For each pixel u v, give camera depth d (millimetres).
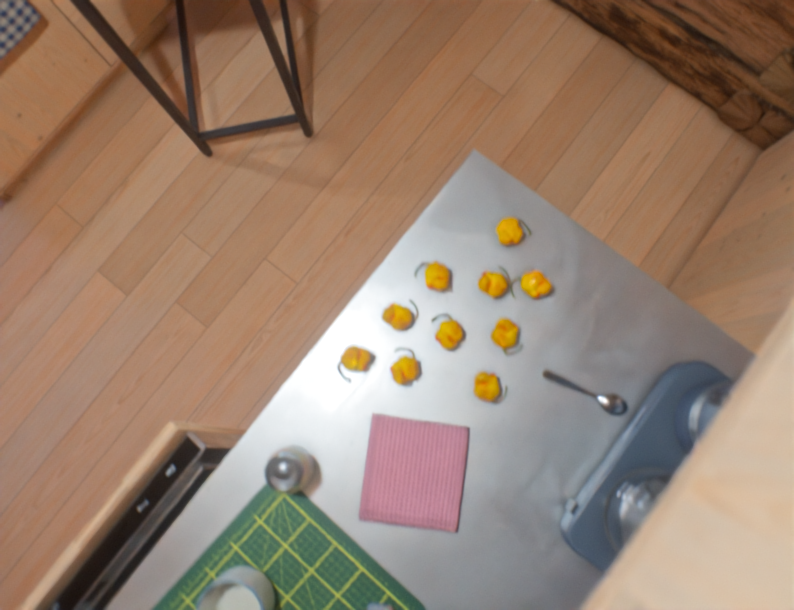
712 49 1660
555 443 814
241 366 1750
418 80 1898
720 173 1831
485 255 860
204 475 939
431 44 1919
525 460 810
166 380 1746
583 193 1826
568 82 1890
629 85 1885
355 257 1802
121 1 1664
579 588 780
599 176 1834
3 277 1807
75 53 1646
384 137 1866
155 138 1878
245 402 1732
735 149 1844
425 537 795
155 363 1755
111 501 863
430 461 807
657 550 304
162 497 886
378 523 799
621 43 1892
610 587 320
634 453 765
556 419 819
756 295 1142
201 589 784
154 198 1843
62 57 1617
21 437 1722
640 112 1869
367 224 1819
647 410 779
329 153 1860
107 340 1769
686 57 1761
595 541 747
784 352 326
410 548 793
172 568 792
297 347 1757
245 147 1868
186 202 1839
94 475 1701
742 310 1155
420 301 850
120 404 1736
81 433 1722
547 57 1906
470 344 839
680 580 269
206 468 931
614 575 326
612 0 1757
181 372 1749
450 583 784
